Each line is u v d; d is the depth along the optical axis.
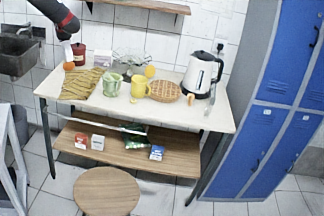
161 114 1.102
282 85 0.928
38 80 1.788
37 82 1.800
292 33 0.809
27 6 1.520
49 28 1.560
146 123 1.739
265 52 0.899
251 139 1.105
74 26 1.051
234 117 1.181
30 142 1.863
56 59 1.661
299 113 0.961
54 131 2.008
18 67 1.355
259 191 1.282
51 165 1.489
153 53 1.476
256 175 1.219
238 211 1.317
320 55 0.799
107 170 1.149
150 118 1.087
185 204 1.417
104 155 1.421
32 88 1.841
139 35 1.443
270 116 1.013
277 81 0.927
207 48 1.376
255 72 0.993
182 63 1.460
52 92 1.195
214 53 1.372
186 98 1.229
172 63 1.476
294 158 1.095
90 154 1.419
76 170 1.667
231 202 1.402
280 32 0.827
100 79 1.338
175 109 1.141
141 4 1.186
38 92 1.185
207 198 1.403
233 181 1.279
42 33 1.572
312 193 1.343
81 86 1.259
